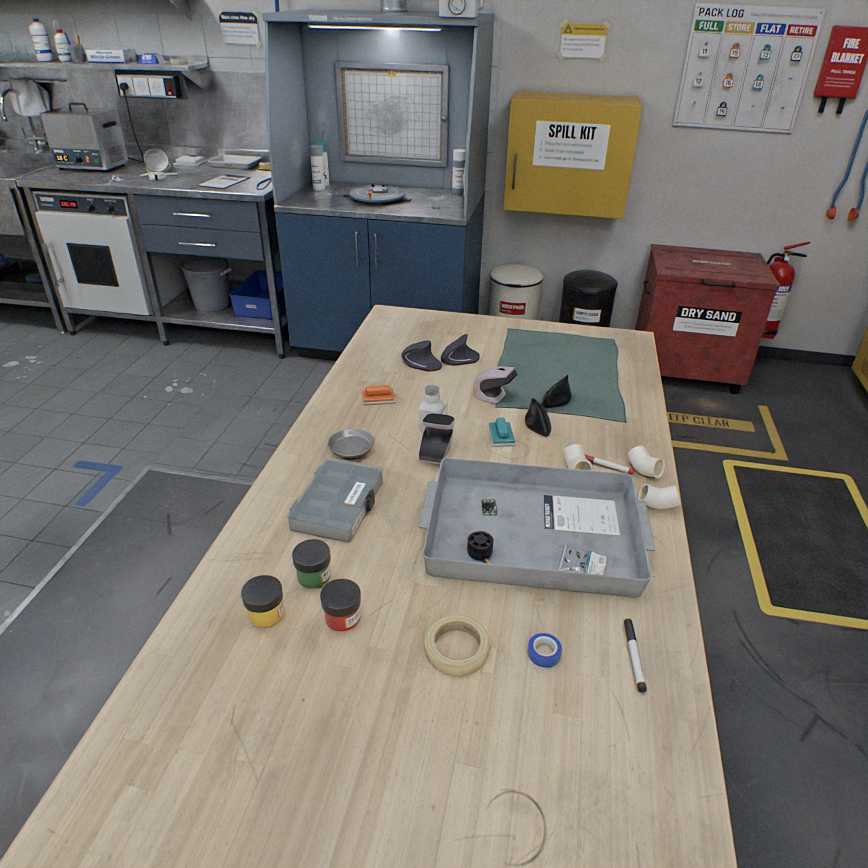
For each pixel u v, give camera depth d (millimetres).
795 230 3387
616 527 1317
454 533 1298
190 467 2860
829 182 3233
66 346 3774
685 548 1277
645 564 1177
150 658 1051
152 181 3353
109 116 3443
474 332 2045
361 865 808
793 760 1807
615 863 813
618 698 1006
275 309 3517
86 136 3400
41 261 3645
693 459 2965
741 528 2588
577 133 3080
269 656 1060
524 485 1420
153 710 976
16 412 3197
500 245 3742
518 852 823
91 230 3451
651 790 890
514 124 3113
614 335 2044
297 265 3332
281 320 3582
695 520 2627
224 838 830
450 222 3059
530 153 3171
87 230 3456
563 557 1248
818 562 2437
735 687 2000
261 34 3374
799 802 1712
